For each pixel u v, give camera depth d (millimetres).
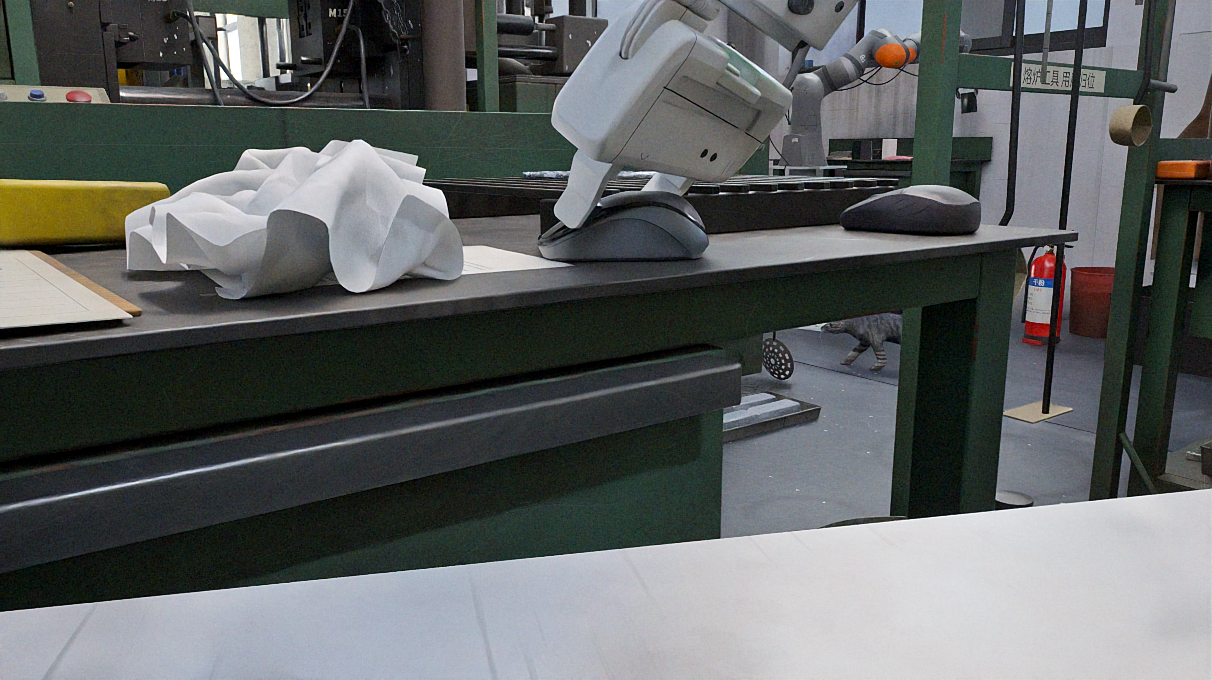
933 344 723
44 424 335
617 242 512
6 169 702
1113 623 197
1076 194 4546
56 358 308
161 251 383
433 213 421
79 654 186
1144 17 1690
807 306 573
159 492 336
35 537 314
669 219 511
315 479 371
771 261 517
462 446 409
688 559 228
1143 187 1727
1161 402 1843
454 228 437
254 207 433
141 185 593
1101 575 219
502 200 867
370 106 2368
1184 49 3863
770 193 712
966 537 240
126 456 354
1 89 1547
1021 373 3566
